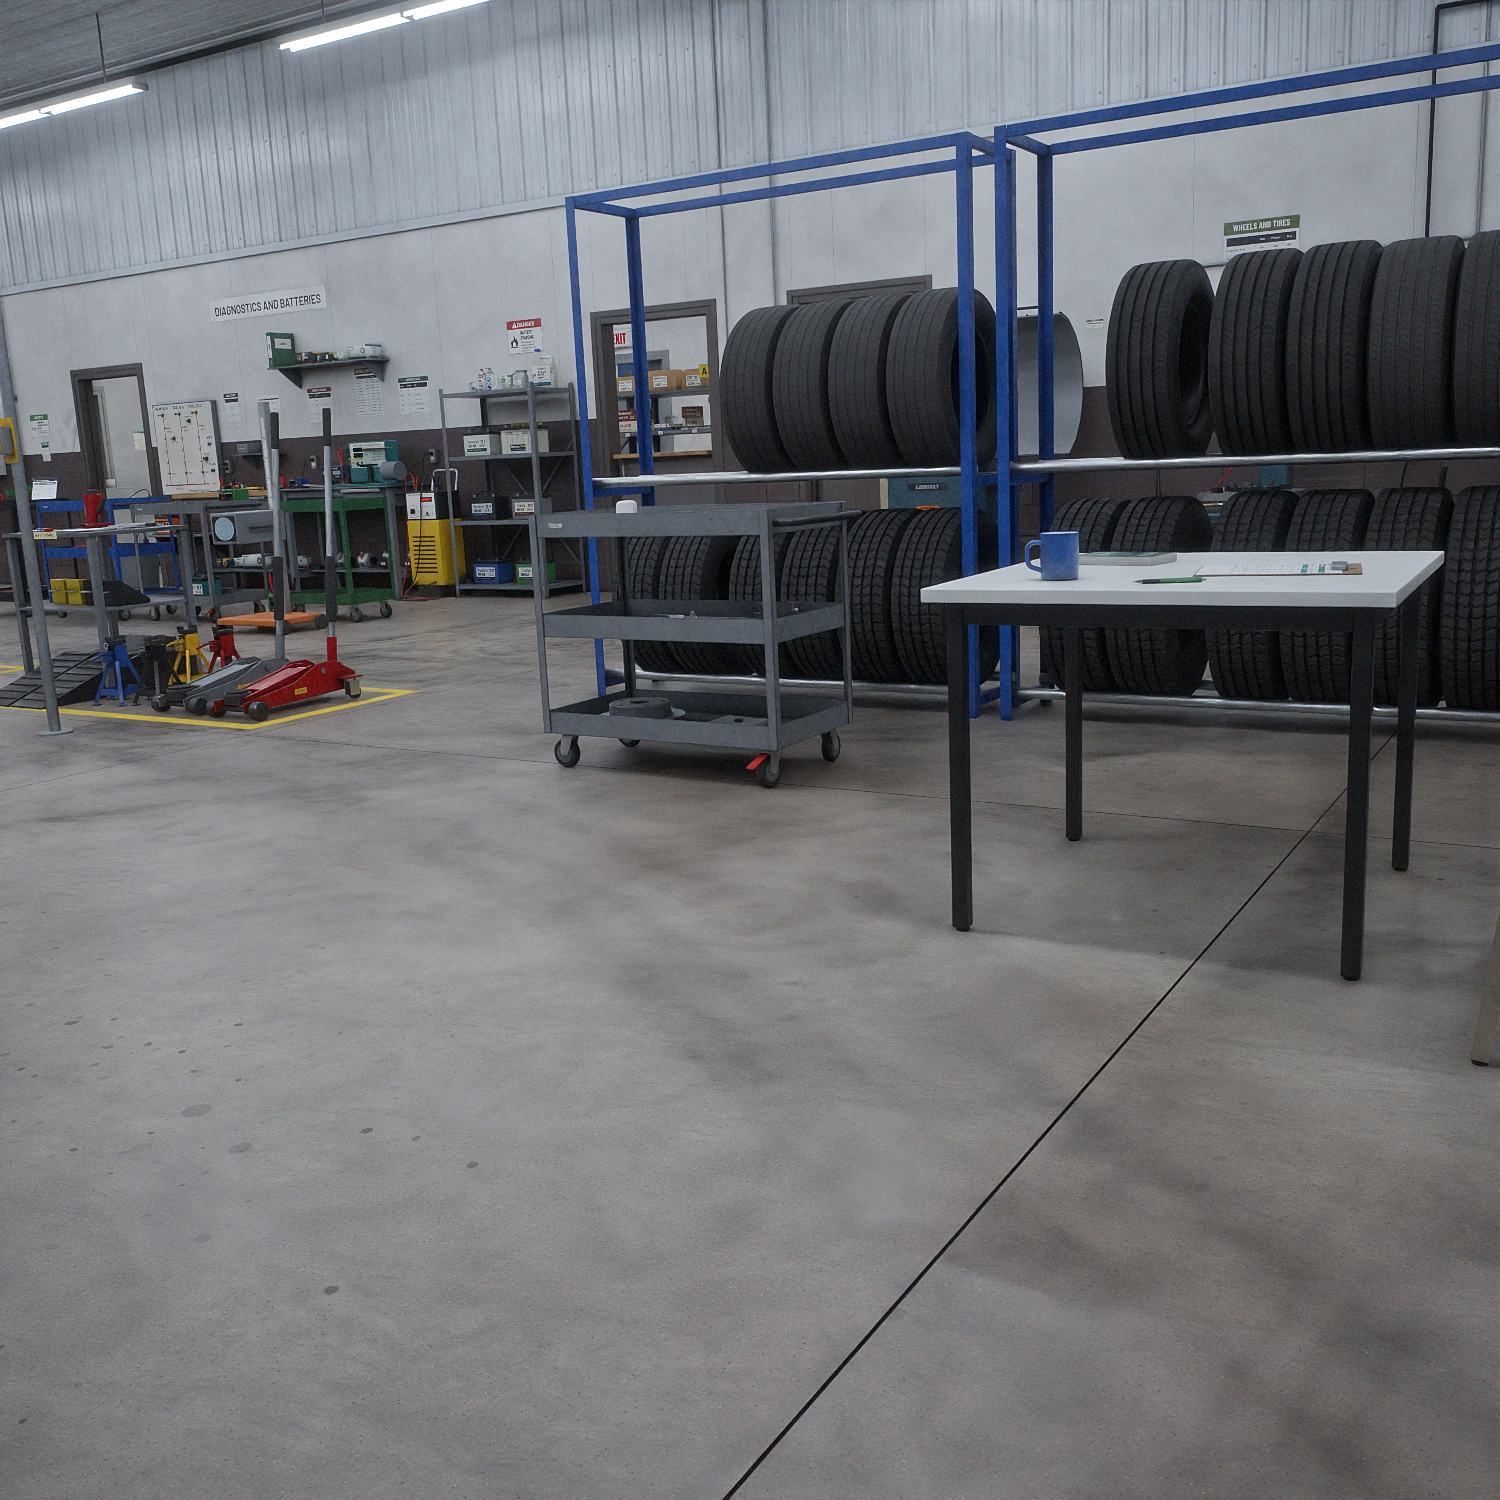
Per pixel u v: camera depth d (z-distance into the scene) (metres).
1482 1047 2.381
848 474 5.699
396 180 11.907
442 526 11.679
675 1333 1.761
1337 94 8.252
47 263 14.396
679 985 2.917
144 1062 2.654
